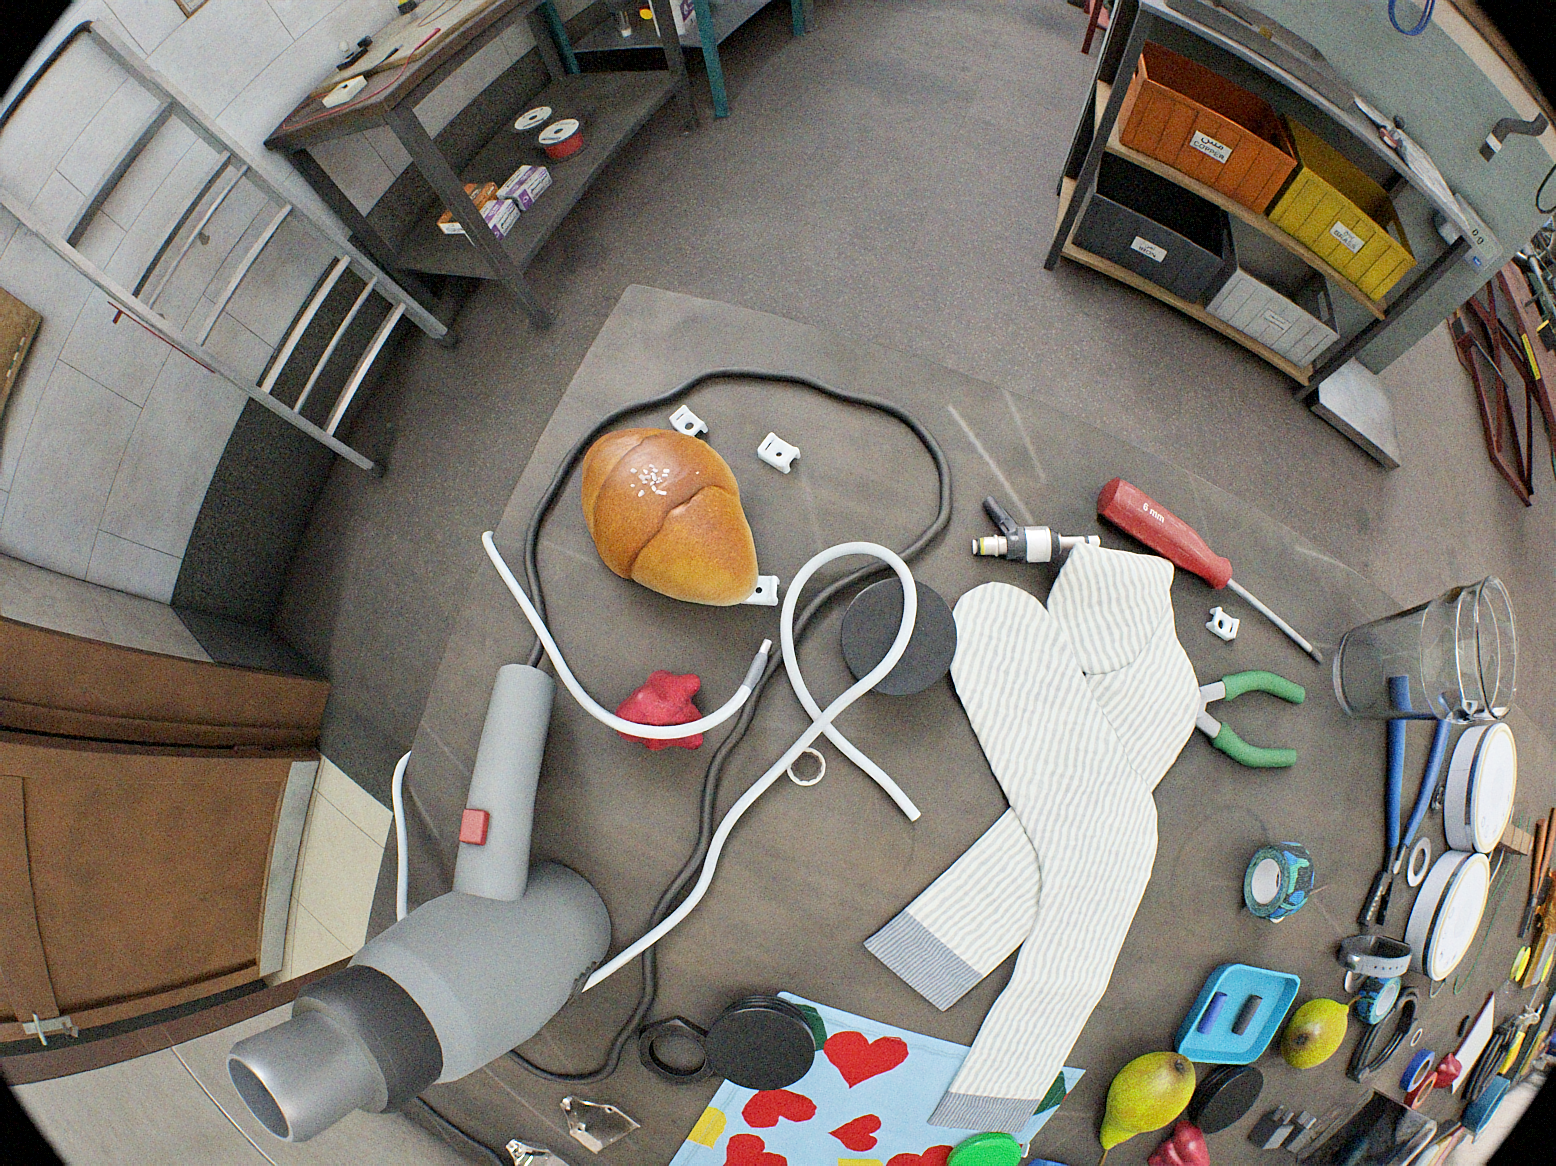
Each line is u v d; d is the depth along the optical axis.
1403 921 0.221
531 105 1.373
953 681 0.311
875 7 1.729
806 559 0.332
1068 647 0.299
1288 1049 0.197
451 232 1.241
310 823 1.191
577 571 0.343
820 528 0.335
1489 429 1.035
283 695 1.093
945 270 1.344
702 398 0.359
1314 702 0.280
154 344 0.677
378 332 1.213
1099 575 0.292
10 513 0.382
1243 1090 0.199
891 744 0.307
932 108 1.508
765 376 0.353
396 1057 0.116
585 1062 0.278
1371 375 1.100
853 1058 0.267
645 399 0.355
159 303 0.644
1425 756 0.251
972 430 0.340
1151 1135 0.223
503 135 1.344
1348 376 1.107
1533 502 0.958
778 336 0.364
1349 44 0.348
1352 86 0.448
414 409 1.409
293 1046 0.090
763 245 1.406
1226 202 0.818
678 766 0.315
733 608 0.330
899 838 0.296
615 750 0.319
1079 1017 0.254
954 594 0.321
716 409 0.357
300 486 1.303
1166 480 0.322
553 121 1.322
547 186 1.240
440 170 0.821
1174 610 0.306
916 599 0.296
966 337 1.297
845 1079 0.264
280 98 0.642
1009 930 0.273
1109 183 1.211
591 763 0.319
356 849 1.168
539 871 0.281
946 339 1.299
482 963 0.180
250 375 1.002
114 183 0.343
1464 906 0.170
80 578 0.627
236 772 0.916
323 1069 0.092
